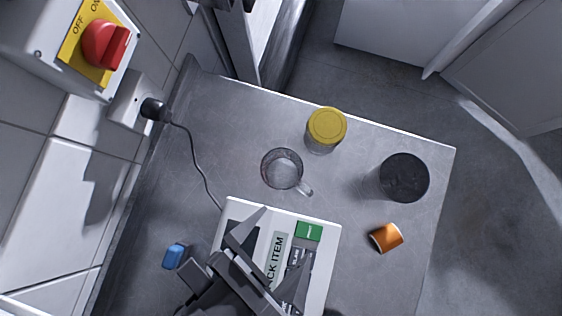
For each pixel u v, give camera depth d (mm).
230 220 489
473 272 1442
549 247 1451
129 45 347
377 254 605
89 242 491
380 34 1393
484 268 1443
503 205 1489
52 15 243
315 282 511
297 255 496
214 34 687
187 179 638
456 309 1417
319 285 513
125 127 462
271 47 933
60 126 361
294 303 327
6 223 329
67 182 402
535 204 1485
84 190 440
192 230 621
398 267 600
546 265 1438
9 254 345
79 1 263
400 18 1253
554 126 1257
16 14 239
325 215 619
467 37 1149
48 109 337
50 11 241
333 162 636
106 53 290
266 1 723
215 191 633
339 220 617
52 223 398
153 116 462
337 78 1615
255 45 753
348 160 636
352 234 612
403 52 1470
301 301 338
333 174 632
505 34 1113
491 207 1488
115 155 487
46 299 431
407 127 1563
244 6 571
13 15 238
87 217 466
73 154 396
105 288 557
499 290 1426
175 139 653
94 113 411
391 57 1541
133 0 414
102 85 322
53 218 397
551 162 1516
